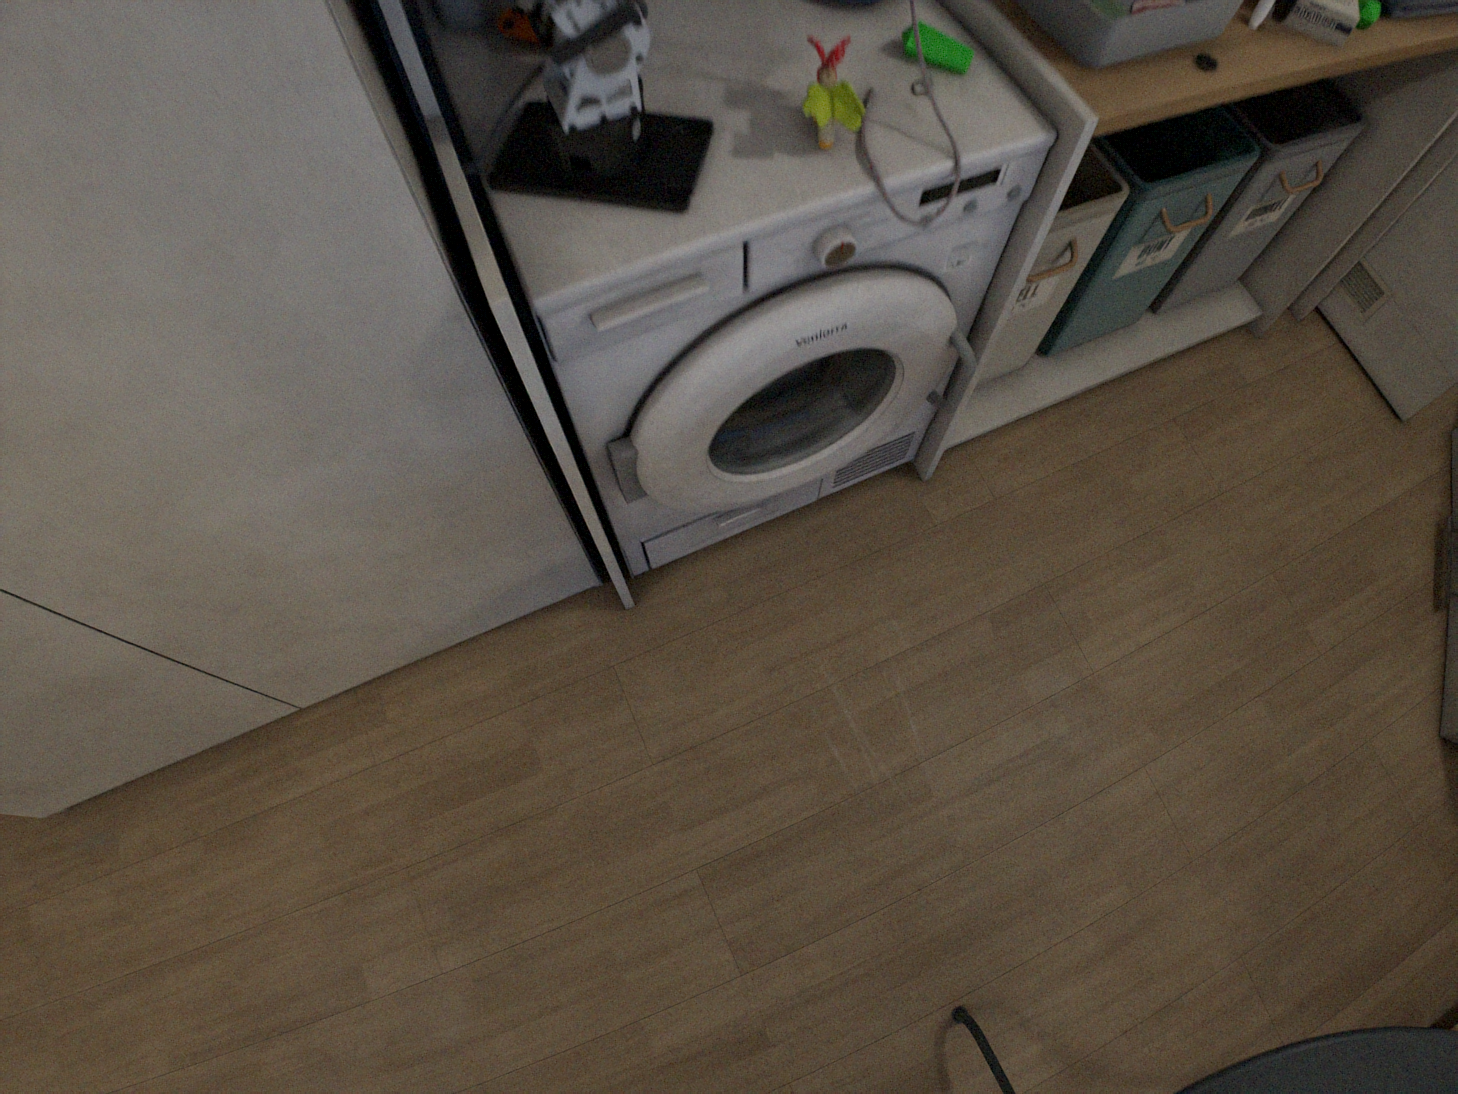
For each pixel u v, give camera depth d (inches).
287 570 37.62
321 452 31.20
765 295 35.24
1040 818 53.13
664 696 56.56
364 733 55.58
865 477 60.51
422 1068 47.43
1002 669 56.98
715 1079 47.40
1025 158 32.63
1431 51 34.55
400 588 44.59
